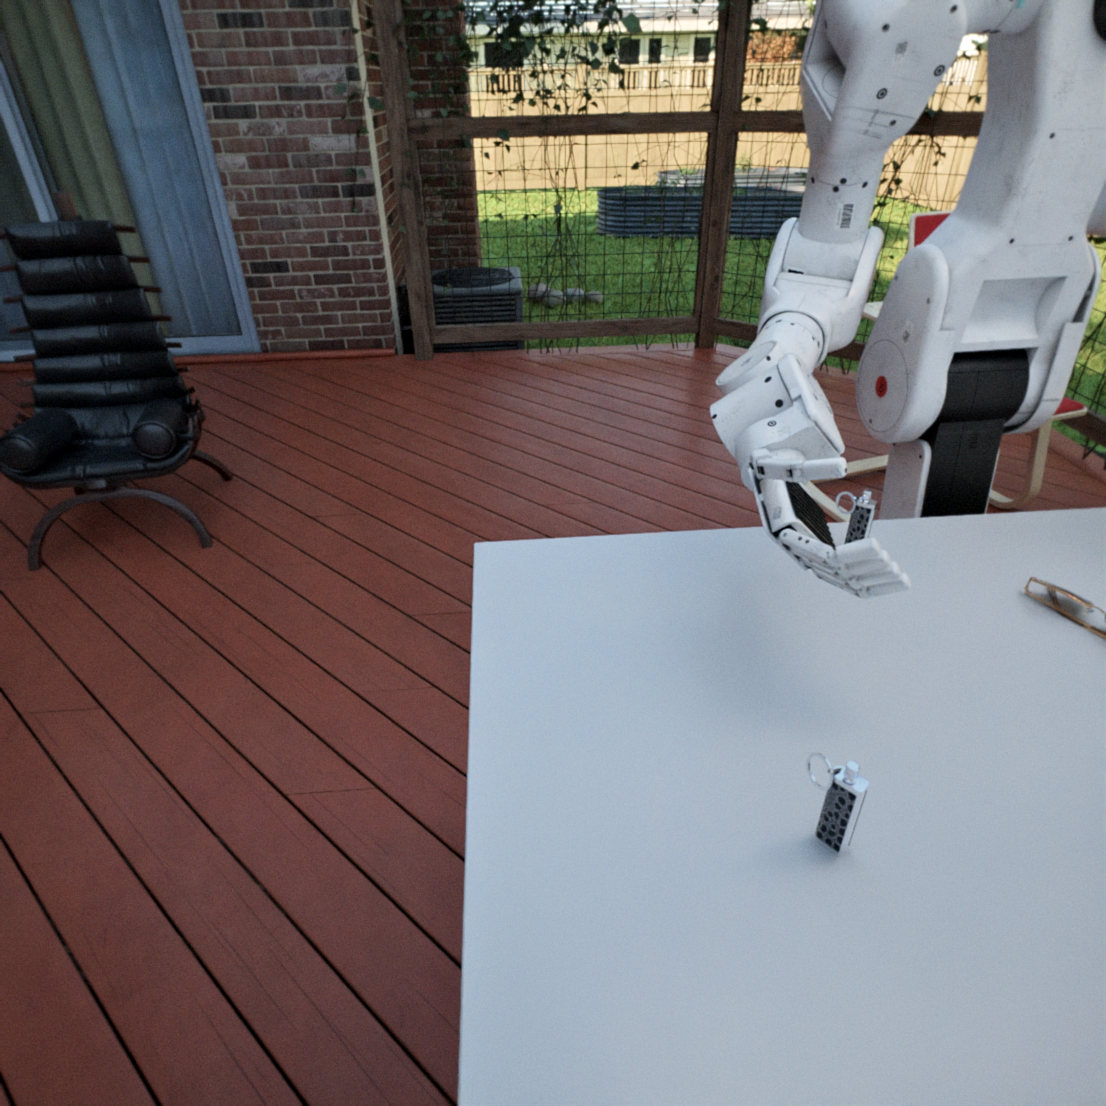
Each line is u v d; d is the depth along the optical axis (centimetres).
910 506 105.8
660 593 81.7
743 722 65.1
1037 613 77.3
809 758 53.0
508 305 430.0
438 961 126.3
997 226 84.2
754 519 250.4
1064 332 92.0
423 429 321.6
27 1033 118.0
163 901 136.7
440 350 440.5
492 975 47.1
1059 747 62.0
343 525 252.6
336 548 240.0
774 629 76.0
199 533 240.2
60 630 206.3
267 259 380.9
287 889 138.3
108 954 128.5
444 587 220.1
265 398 357.5
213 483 281.5
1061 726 64.0
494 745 63.4
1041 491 263.1
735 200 884.4
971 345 92.8
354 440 313.0
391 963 126.3
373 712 176.8
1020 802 57.4
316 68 337.7
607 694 68.4
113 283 239.3
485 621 78.0
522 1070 42.5
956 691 67.8
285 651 196.6
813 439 66.5
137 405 256.1
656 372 378.1
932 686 68.4
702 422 323.0
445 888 137.8
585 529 247.1
